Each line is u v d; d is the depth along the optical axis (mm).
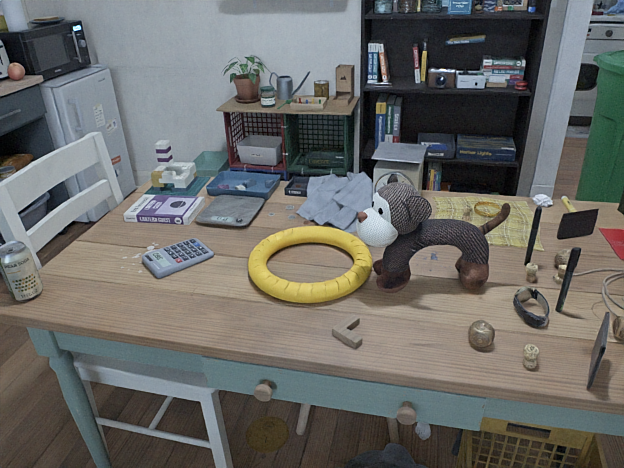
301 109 2456
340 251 1169
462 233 957
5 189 1066
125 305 1015
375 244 934
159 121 3078
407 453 1377
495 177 2708
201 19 2699
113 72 2983
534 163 2664
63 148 1266
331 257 1148
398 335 907
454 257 1128
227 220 1288
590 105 4036
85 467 1498
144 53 2875
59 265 1159
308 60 2676
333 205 1331
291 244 1188
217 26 2698
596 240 1169
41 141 2571
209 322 959
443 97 2562
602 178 2604
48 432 1616
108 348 1045
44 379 1828
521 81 2227
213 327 946
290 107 2463
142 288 1066
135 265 1148
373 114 2694
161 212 1333
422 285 1039
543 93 2478
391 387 843
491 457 1480
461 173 2742
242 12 2629
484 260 987
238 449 1542
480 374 815
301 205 1390
